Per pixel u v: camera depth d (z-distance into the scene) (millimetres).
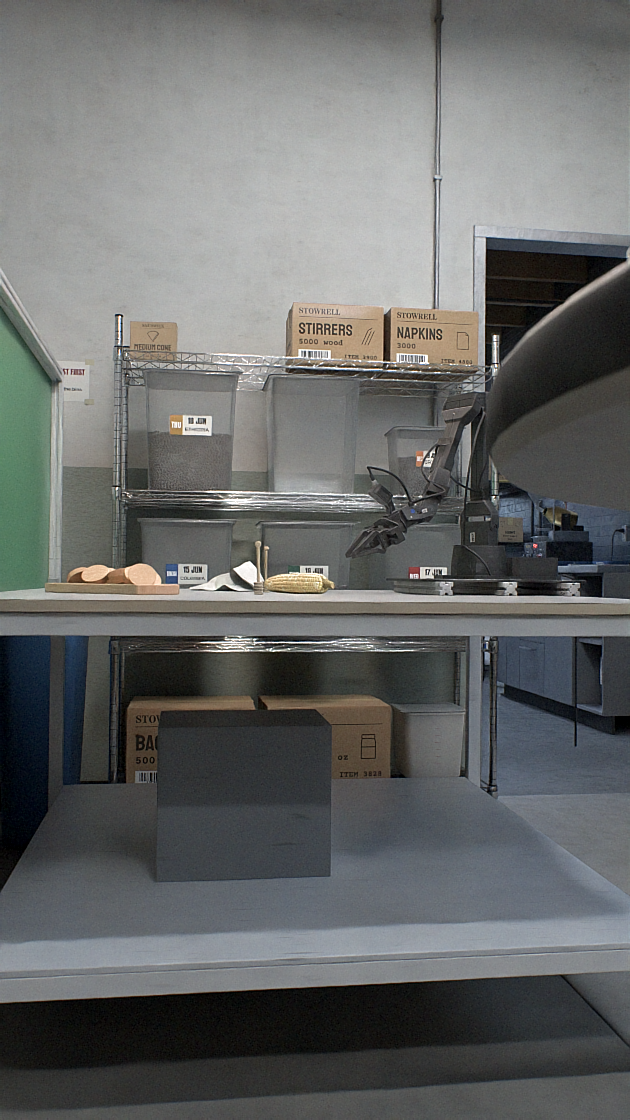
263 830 1864
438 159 3530
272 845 1866
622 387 294
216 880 1851
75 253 3353
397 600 1593
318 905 1716
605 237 3637
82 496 3344
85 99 3367
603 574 5061
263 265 3452
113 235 3374
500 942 1551
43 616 1435
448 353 3184
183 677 3386
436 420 3514
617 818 3282
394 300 3522
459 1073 1581
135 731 2982
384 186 3523
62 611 1430
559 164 3626
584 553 6234
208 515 3408
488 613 1523
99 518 3352
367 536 2137
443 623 1522
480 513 2298
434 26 3561
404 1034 1714
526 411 368
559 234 3609
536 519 7749
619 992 1898
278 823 1868
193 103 3423
